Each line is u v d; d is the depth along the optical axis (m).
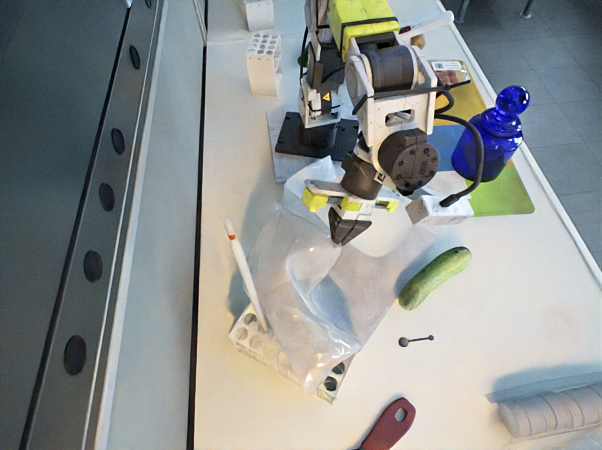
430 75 0.394
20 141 0.251
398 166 0.394
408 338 0.623
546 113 2.196
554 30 2.649
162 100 0.597
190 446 0.543
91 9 0.377
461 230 0.734
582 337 0.622
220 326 0.636
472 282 0.676
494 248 0.713
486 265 0.694
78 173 0.319
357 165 0.468
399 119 0.427
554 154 2.025
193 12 0.950
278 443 0.544
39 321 0.250
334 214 0.521
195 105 0.848
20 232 0.241
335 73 0.615
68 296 0.285
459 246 0.675
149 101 0.519
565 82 2.345
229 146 0.858
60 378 0.265
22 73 0.261
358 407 0.568
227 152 0.848
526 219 0.747
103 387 0.321
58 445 0.255
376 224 0.743
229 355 0.610
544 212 0.756
